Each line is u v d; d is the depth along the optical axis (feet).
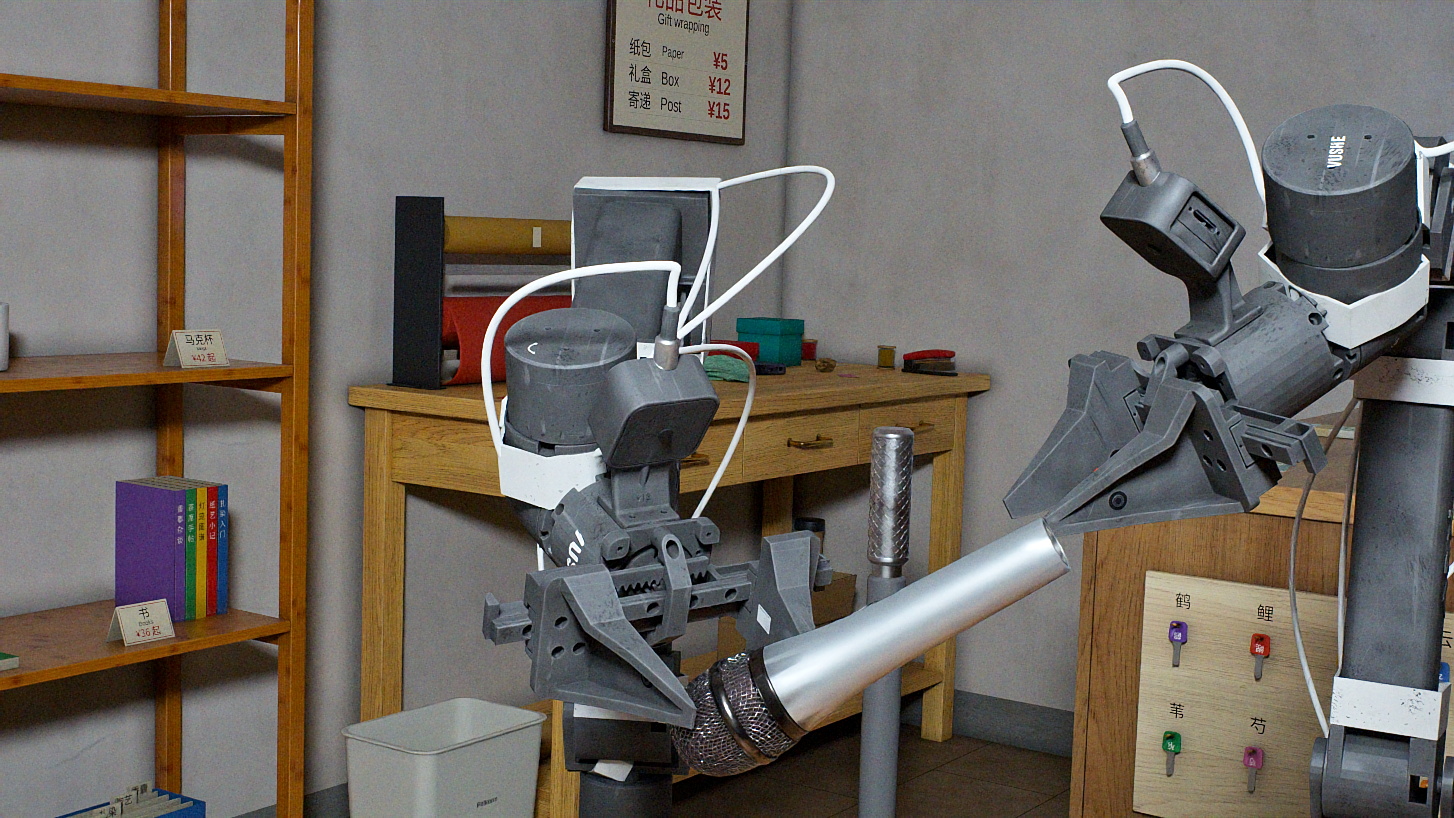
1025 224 13.972
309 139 9.444
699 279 3.348
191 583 9.527
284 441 9.562
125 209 9.888
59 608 9.709
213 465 10.520
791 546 2.694
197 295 10.329
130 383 8.667
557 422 2.770
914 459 14.642
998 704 14.337
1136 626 7.380
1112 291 13.600
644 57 13.400
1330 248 2.552
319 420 11.160
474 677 12.510
